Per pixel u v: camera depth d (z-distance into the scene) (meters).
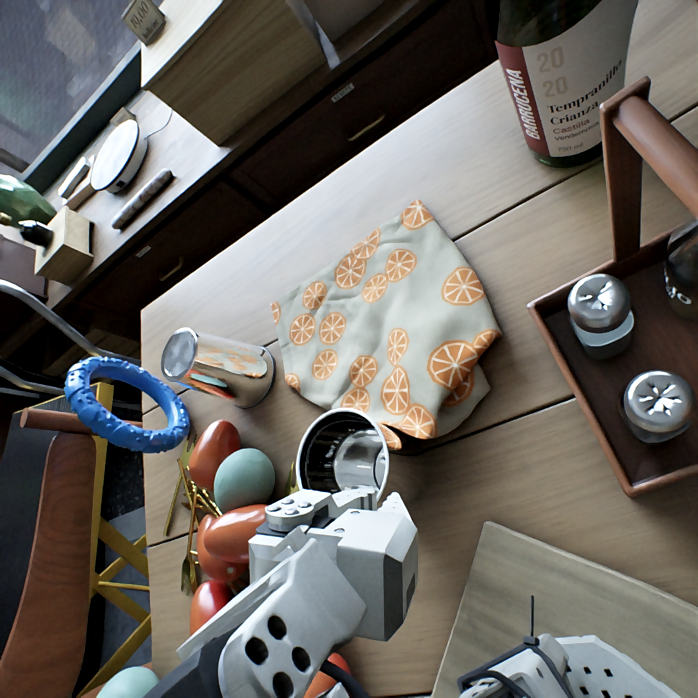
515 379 0.351
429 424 0.343
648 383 0.226
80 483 0.598
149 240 1.254
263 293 0.539
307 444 0.324
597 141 0.339
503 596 0.303
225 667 0.098
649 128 0.167
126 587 1.127
